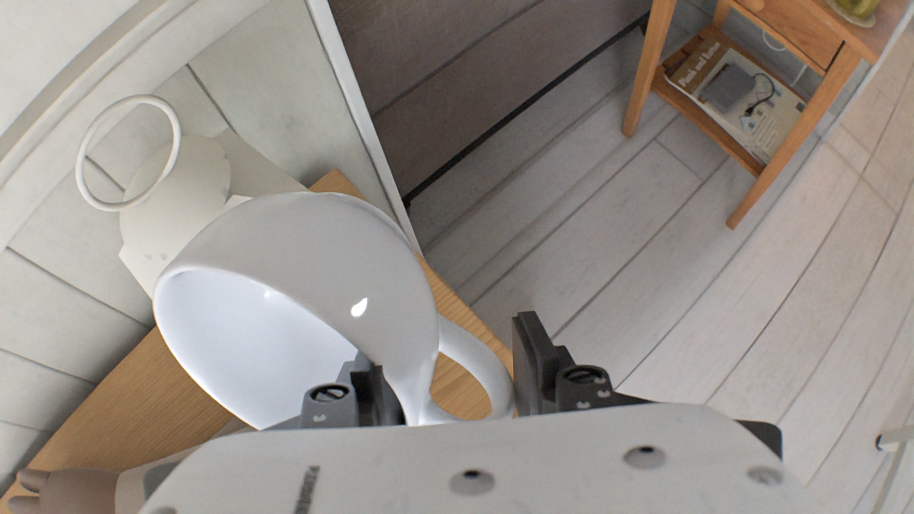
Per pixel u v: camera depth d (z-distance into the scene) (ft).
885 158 3.605
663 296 3.384
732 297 3.330
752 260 3.408
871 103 3.827
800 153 3.685
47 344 1.170
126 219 0.725
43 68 0.738
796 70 3.479
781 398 3.039
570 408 0.338
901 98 3.834
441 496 0.205
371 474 0.228
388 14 1.742
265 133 1.337
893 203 3.444
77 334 1.253
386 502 0.202
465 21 2.166
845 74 1.854
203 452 0.258
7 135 0.737
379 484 0.218
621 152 3.800
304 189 0.908
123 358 1.490
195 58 1.002
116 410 1.326
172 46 0.917
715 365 3.180
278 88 1.255
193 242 0.450
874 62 1.622
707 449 0.224
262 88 1.216
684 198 3.625
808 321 3.201
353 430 0.285
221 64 1.069
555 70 3.361
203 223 0.720
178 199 0.707
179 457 1.116
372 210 0.562
